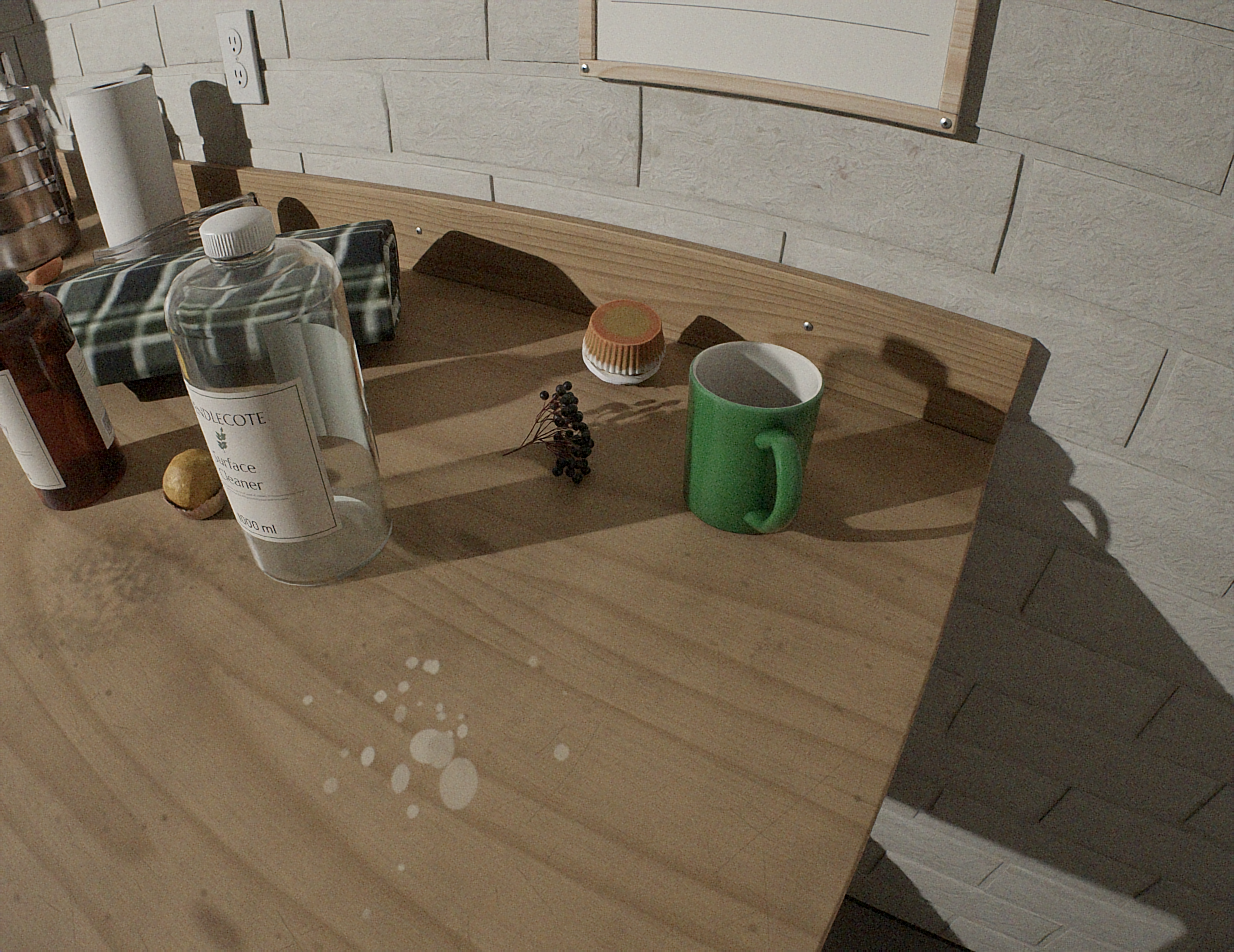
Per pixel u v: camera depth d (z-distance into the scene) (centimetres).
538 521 46.7
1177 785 62.0
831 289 54.2
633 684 37.2
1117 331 45.5
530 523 46.5
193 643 38.3
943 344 51.6
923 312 51.2
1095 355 47.2
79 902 26.3
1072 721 66.0
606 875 29.4
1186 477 47.9
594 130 59.2
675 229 60.8
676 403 57.2
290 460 36.1
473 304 70.8
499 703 36.2
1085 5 35.6
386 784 32.4
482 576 43.0
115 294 53.2
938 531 46.1
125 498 48.0
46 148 80.3
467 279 74.1
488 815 31.4
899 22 41.3
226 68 76.6
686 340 64.2
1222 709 55.0
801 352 58.7
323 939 26.5
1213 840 63.0
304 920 27.1
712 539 45.5
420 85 65.5
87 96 68.6
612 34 52.1
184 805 30.7
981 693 70.4
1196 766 60.0
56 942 24.8
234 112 82.2
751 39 47.1
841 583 42.6
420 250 75.3
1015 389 50.3
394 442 53.1
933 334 51.6
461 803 31.9
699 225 59.4
